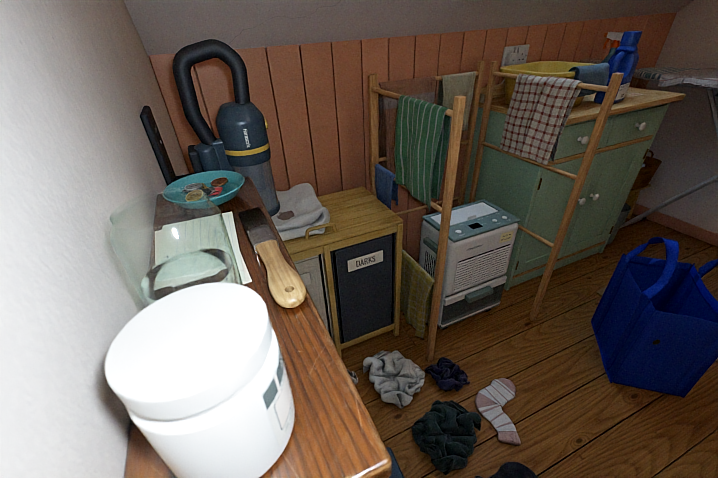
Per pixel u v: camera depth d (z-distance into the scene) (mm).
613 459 1106
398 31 1311
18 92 215
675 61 1976
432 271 1460
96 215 279
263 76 1213
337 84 1333
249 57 1166
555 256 1390
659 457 1106
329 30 1190
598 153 1521
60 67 299
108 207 312
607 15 1701
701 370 1180
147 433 156
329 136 1424
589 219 1786
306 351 268
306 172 1462
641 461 1098
